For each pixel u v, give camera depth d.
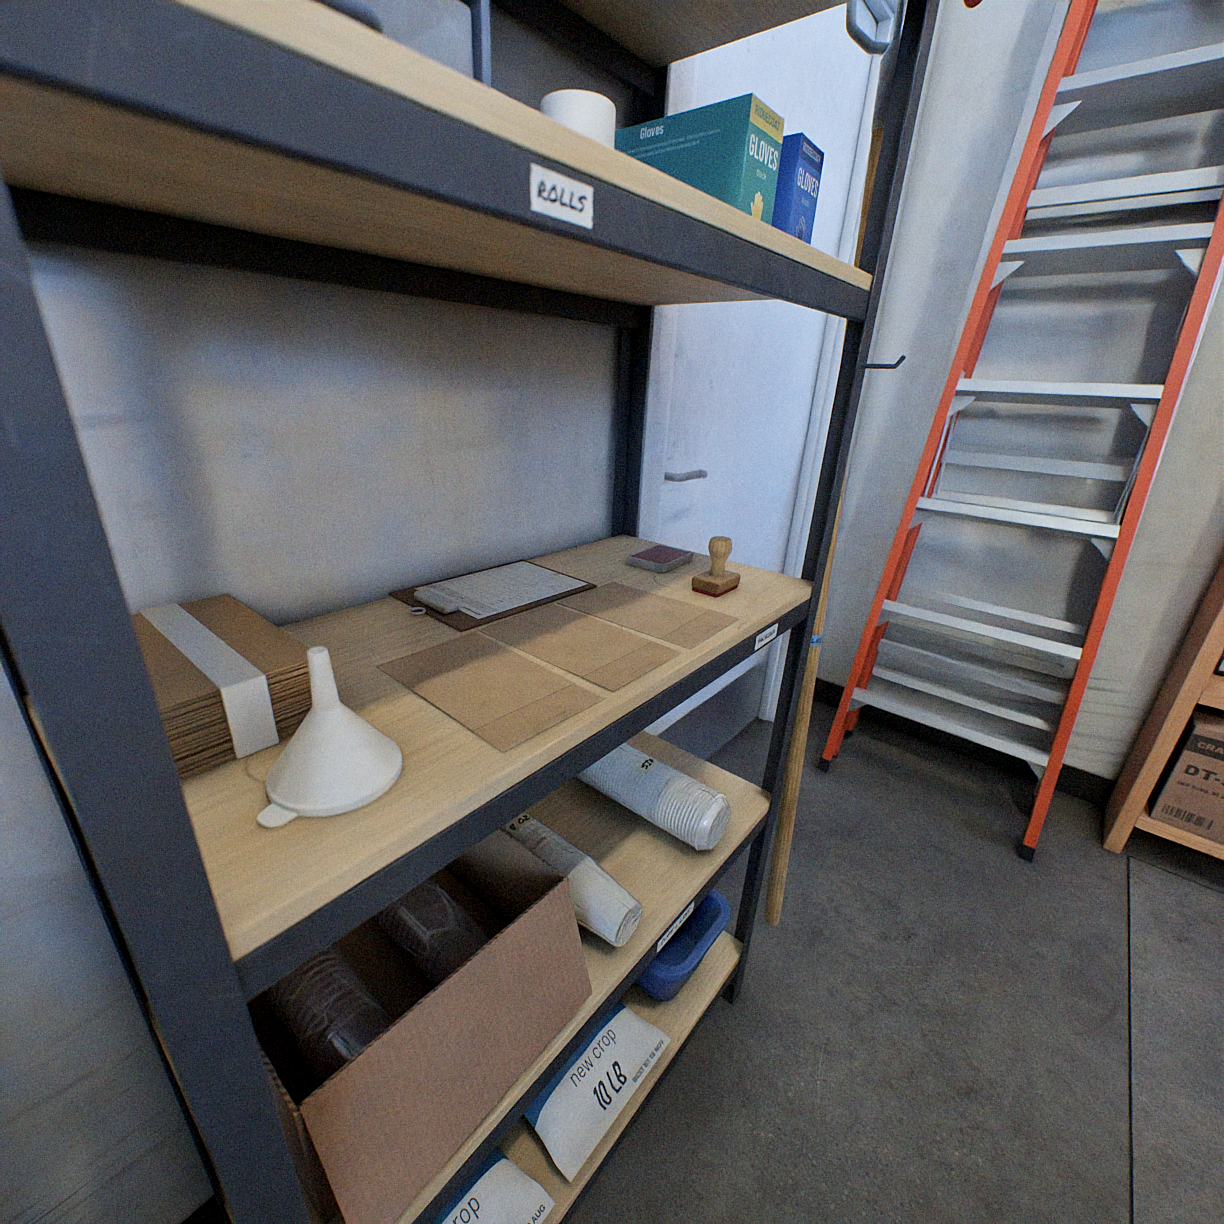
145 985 0.270
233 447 0.582
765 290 0.519
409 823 0.378
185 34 0.193
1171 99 1.269
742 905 1.154
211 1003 0.296
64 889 0.578
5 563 0.193
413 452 0.735
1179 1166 0.978
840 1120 1.020
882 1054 1.124
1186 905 1.486
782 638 2.090
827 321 1.704
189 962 0.281
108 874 0.243
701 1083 1.065
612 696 0.538
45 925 0.574
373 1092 0.471
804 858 1.581
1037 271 1.500
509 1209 0.759
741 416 1.483
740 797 1.018
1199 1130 1.028
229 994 0.302
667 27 0.727
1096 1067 1.118
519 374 0.828
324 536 0.678
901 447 1.929
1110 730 1.767
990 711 1.776
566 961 0.631
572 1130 0.845
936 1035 1.161
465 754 0.448
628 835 0.923
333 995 0.588
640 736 1.179
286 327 0.588
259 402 0.588
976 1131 1.013
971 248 1.675
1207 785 1.484
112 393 0.501
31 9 0.167
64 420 0.194
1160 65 1.163
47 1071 0.613
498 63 0.678
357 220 0.465
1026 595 1.814
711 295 0.790
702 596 0.797
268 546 0.634
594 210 0.345
